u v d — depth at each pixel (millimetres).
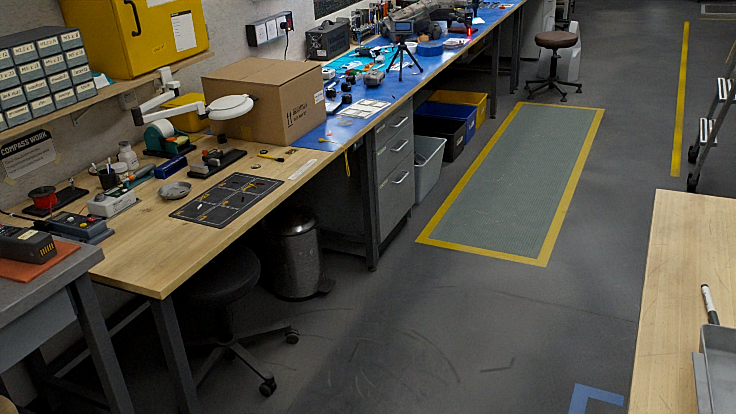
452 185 3566
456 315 2507
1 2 1808
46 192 1866
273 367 2297
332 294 2684
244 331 2495
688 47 5895
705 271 1252
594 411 2027
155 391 2224
